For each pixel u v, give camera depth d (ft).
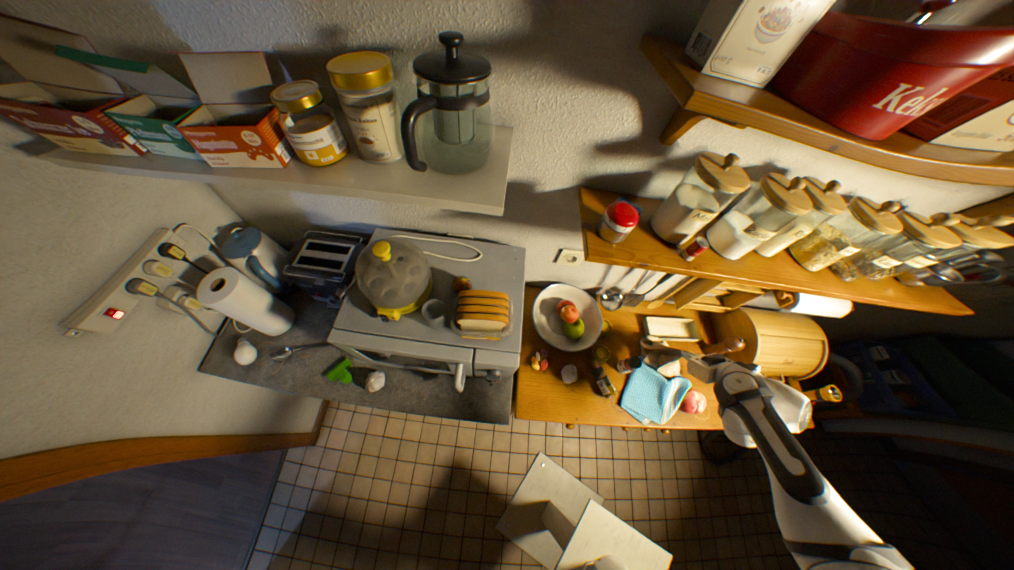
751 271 1.625
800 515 0.989
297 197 2.262
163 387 1.944
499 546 3.838
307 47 1.223
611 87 1.301
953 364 3.237
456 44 0.883
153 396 1.867
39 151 1.255
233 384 2.687
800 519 0.984
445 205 1.199
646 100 1.331
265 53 1.243
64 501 3.409
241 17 1.094
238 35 1.162
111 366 1.597
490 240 2.575
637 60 1.175
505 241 2.566
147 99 1.104
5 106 0.965
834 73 0.720
